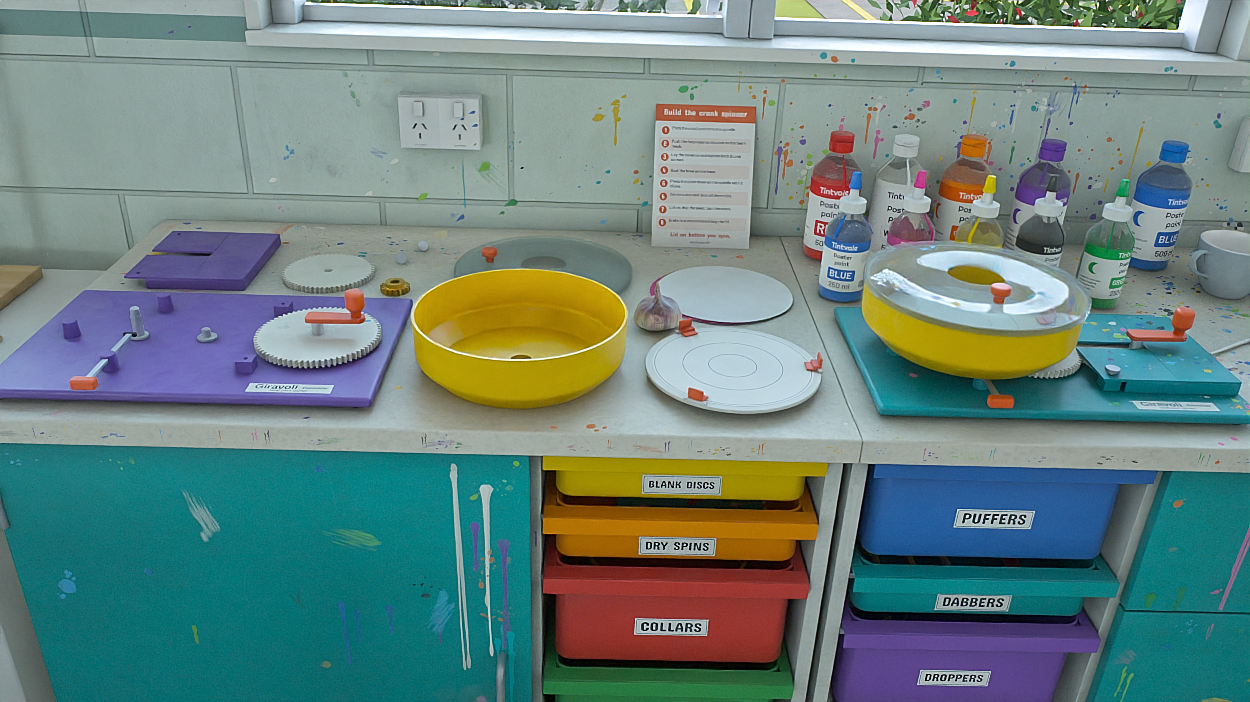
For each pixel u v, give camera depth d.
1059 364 1.171
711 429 1.076
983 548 1.195
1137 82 1.489
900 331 1.118
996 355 1.075
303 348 1.148
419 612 1.200
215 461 1.100
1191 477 1.116
